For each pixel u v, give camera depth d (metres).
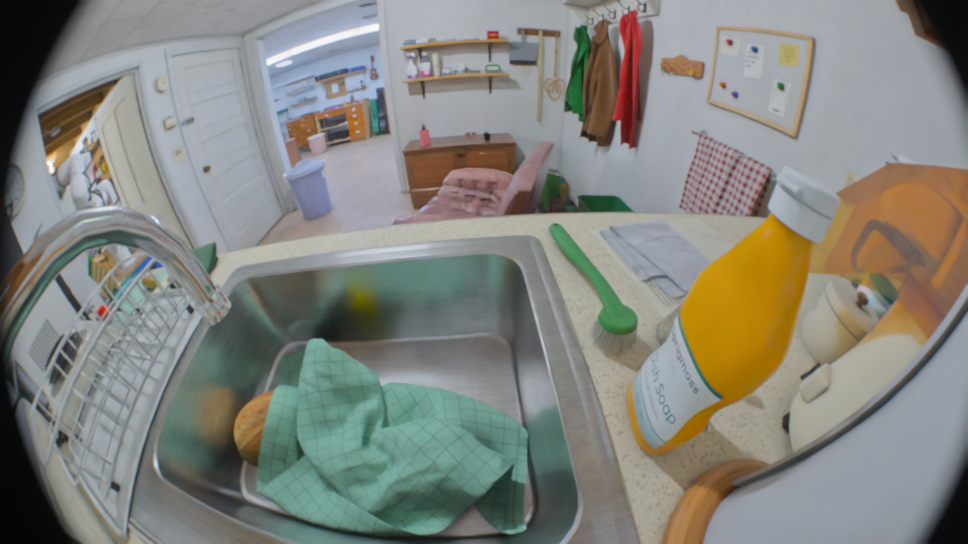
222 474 0.215
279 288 0.392
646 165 1.332
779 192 0.078
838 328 0.181
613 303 0.272
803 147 0.437
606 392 0.237
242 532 0.104
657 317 0.303
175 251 0.089
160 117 0.754
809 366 0.214
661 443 0.165
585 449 0.195
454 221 0.474
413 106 2.244
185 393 0.205
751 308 0.097
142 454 0.102
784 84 0.413
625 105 1.267
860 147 0.241
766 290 0.089
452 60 2.006
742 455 0.164
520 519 0.266
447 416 0.331
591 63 1.362
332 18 1.937
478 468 0.268
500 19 1.784
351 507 0.238
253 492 0.239
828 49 0.206
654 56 0.999
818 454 0.066
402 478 0.258
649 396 0.182
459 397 0.377
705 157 0.814
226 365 0.303
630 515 0.147
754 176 0.611
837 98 0.258
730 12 0.471
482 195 1.712
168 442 0.146
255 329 0.391
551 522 0.200
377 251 0.406
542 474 0.272
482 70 2.101
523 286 0.369
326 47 3.343
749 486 0.113
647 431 0.178
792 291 0.080
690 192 0.950
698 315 0.134
